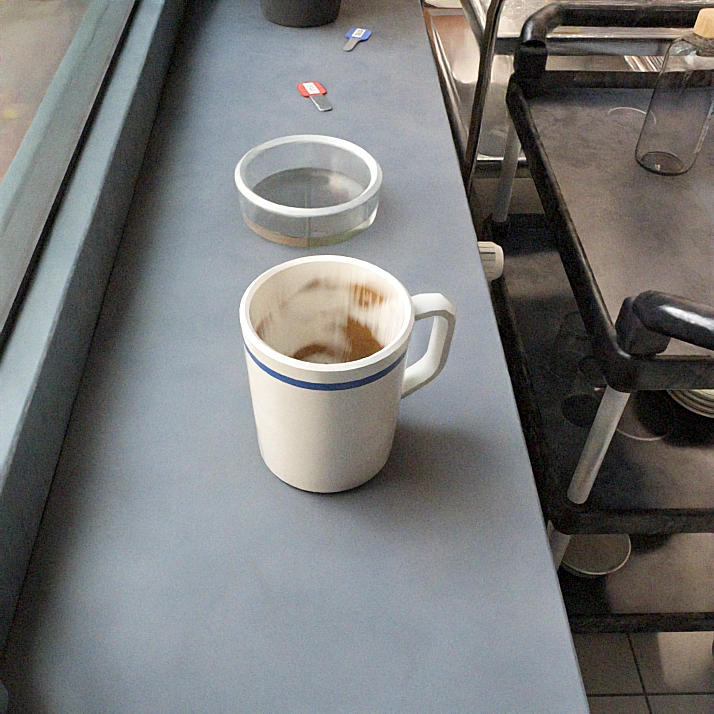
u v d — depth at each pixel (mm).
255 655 351
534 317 1411
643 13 1336
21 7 3441
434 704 338
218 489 413
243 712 334
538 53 1305
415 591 375
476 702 339
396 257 555
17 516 365
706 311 790
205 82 729
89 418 444
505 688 344
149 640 354
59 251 463
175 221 576
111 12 689
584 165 1214
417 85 738
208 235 566
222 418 447
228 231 570
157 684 341
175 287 525
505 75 1956
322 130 674
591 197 1153
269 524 399
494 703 339
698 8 1340
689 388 905
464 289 532
